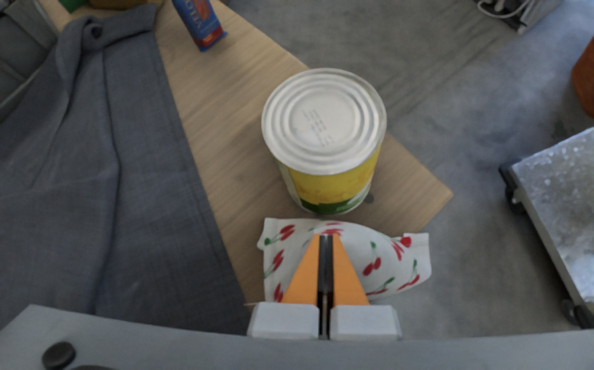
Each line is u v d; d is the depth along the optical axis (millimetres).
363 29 1434
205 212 295
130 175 319
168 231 293
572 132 1131
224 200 298
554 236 826
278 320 71
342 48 1407
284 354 55
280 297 149
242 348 56
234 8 1595
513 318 940
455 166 1152
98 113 335
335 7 1506
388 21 1435
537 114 1179
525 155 1128
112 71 378
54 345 52
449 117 1224
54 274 284
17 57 349
